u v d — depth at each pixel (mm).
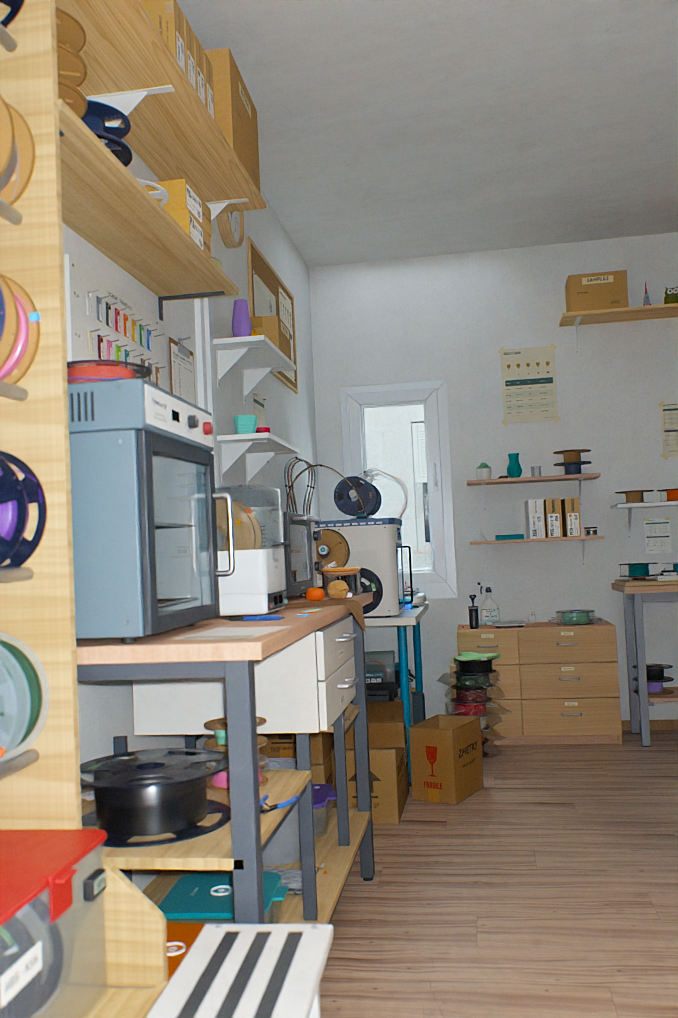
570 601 4913
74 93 1628
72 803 1362
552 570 4933
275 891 1924
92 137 1643
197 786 1631
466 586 5004
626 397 4902
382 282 5135
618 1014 1951
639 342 4901
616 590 4693
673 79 3251
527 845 3069
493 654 4430
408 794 3753
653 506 4735
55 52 1422
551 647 4566
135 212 1988
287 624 1744
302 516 2713
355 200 4242
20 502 1303
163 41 1992
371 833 2803
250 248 3750
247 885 1436
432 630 5025
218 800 1791
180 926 1760
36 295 1399
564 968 2173
